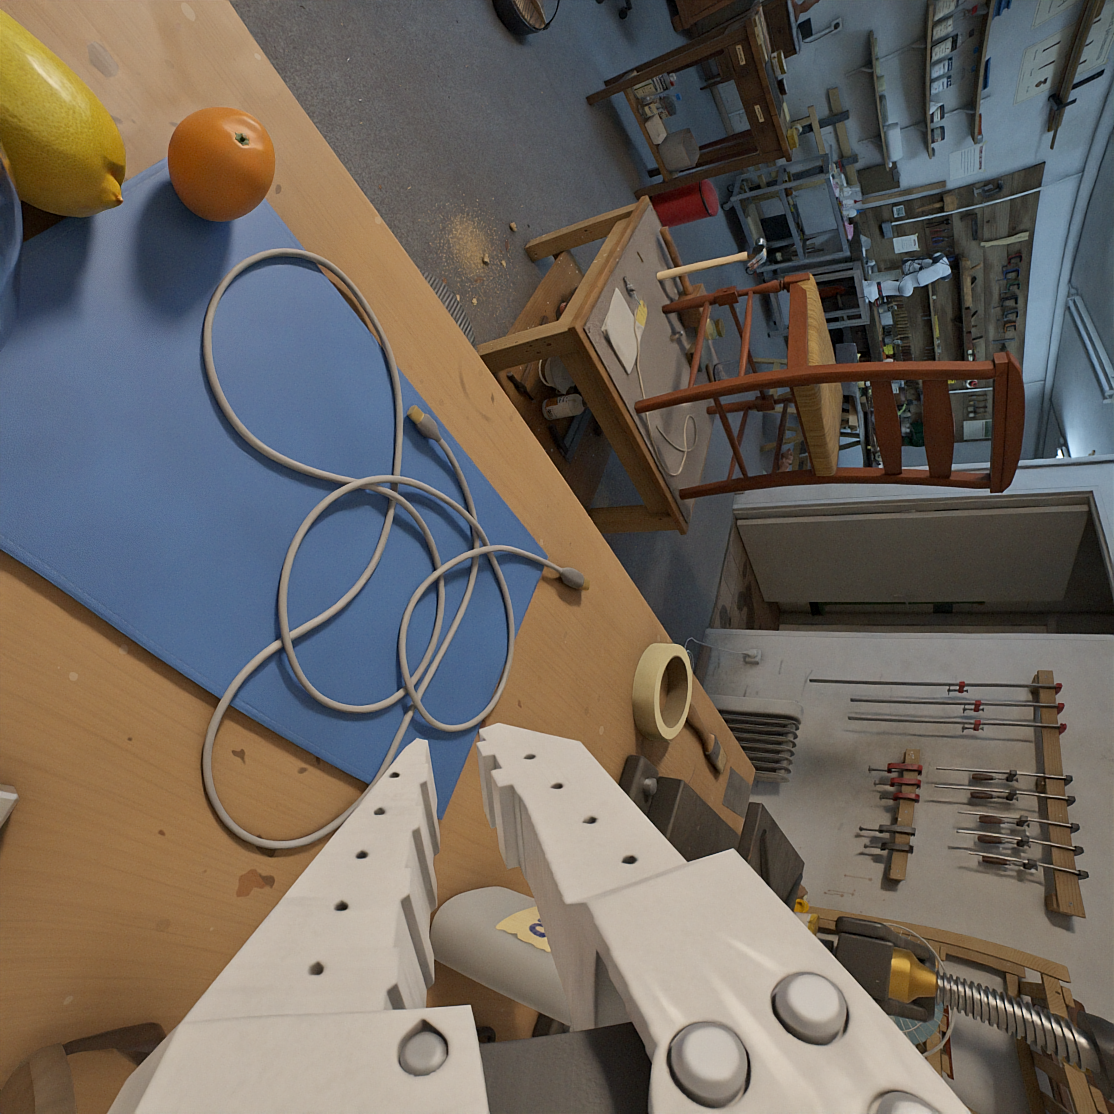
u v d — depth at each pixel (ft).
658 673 1.942
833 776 7.569
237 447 0.863
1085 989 4.875
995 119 11.164
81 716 0.656
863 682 7.757
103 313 0.670
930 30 9.988
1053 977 3.935
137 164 0.704
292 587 0.947
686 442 5.732
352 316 1.046
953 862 6.026
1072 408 13.679
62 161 0.530
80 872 0.635
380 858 0.234
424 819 0.294
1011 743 6.451
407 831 0.254
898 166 12.678
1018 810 5.963
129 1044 0.628
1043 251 12.819
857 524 10.371
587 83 7.446
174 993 0.716
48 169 0.528
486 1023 1.300
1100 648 6.463
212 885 0.787
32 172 0.526
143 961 0.687
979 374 3.248
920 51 10.723
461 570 1.289
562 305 5.868
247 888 0.837
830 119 12.250
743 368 4.429
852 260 13.620
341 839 0.246
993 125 11.253
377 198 4.424
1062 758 6.017
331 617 1.011
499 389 1.428
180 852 0.752
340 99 4.021
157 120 0.722
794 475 4.928
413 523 1.177
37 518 0.611
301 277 0.947
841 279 15.620
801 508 10.796
